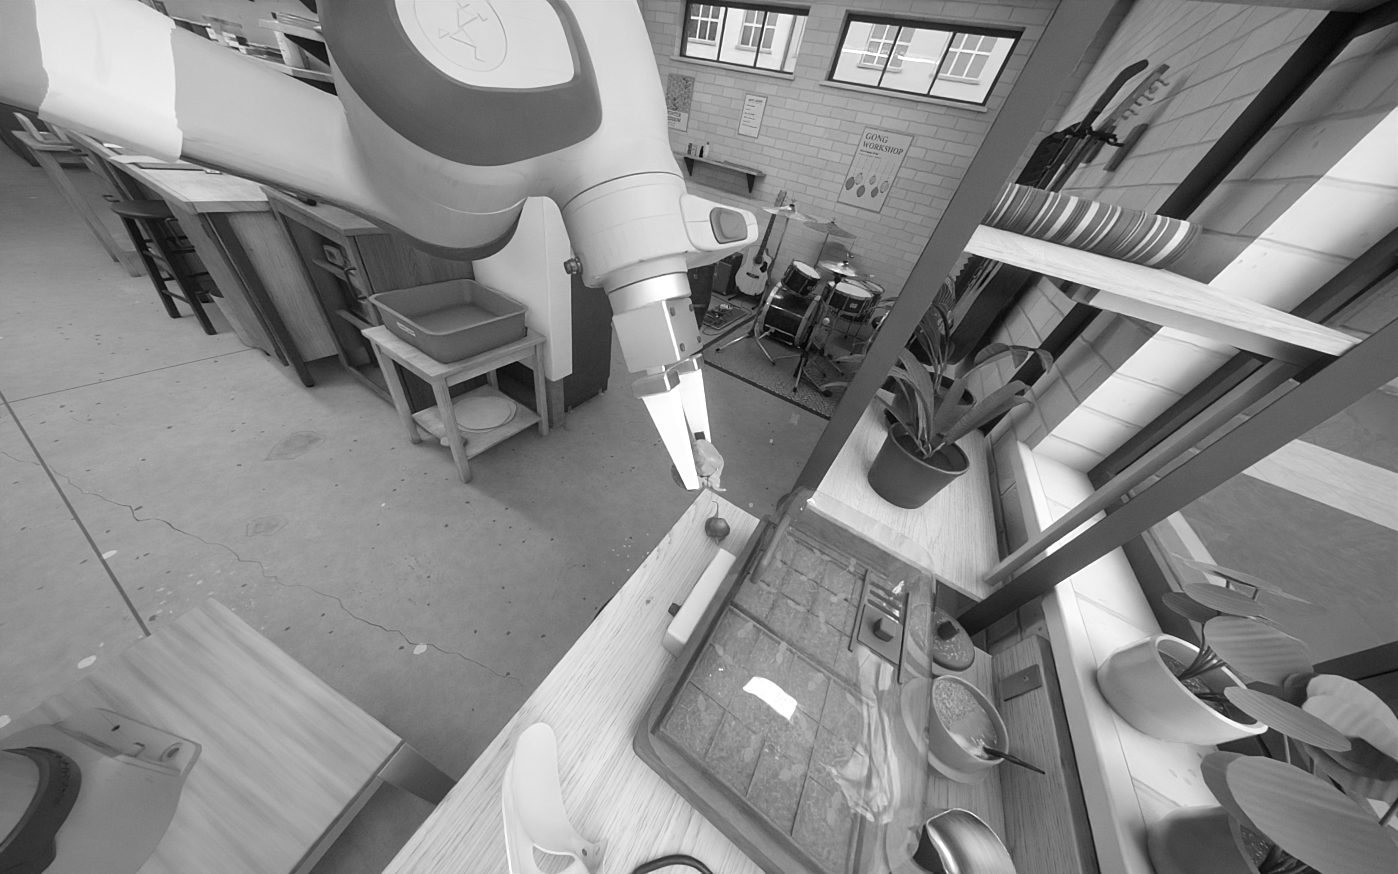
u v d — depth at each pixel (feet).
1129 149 3.726
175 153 0.630
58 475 4.435
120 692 1.505
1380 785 0.812
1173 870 0.930
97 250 8.433
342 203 0.797
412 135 0.531
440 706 3.456
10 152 12.000
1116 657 1.301
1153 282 1.268
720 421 7.757
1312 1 1.670
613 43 0.659
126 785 1.201
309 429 5.643
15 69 0.496
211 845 1.266
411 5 0.477
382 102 0.504
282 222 4.957
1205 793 1.146
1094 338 2.581
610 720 1.379
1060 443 2.493
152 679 1.551
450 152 0.553
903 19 9.524
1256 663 0.985
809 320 11.277
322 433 5.630
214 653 1.650
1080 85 8.396
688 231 0.783
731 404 8.336
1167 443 1.349
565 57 0.583
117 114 0.569
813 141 11.390
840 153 11.188
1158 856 0.969
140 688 1.524
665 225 0.749
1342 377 1.003
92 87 0.544
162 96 0.593
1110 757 1.177
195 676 1.582
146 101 0.582
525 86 0.550
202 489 4.625
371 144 0.590
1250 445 1.149
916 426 2.190
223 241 4.869
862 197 11.393
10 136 10.989
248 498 4.644
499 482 5.533
